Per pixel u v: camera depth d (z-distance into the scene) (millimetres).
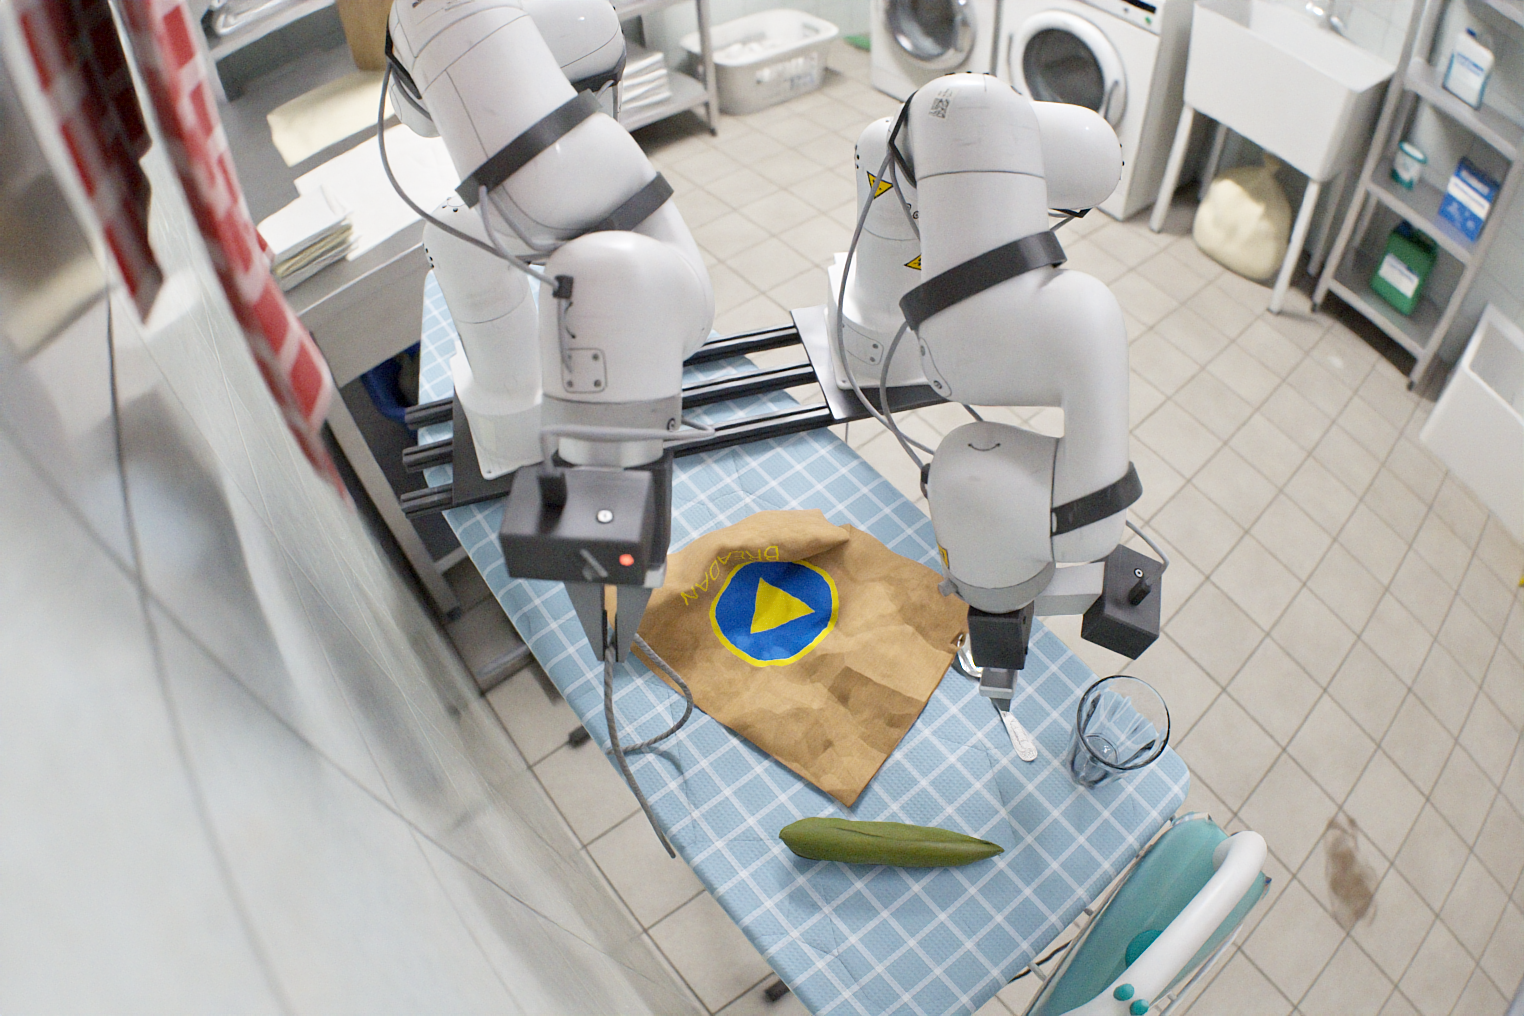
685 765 693
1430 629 1612
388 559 1451
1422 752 1434
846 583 784
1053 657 730
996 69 2634
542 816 1193
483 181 399
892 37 2821
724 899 626
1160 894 544
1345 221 2003
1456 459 1858
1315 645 1632
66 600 136
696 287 467
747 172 2790
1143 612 516
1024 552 490
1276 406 2061
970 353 465
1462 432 1800
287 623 357
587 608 501
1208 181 2575
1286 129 1860
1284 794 1442
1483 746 1407
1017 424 2054
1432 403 2056
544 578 396
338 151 1407
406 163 1331
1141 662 1656
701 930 1403
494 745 1219
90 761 113
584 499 392
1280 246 2269
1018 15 2354
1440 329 1872
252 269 239
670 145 2941
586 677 746
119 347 270
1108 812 641
